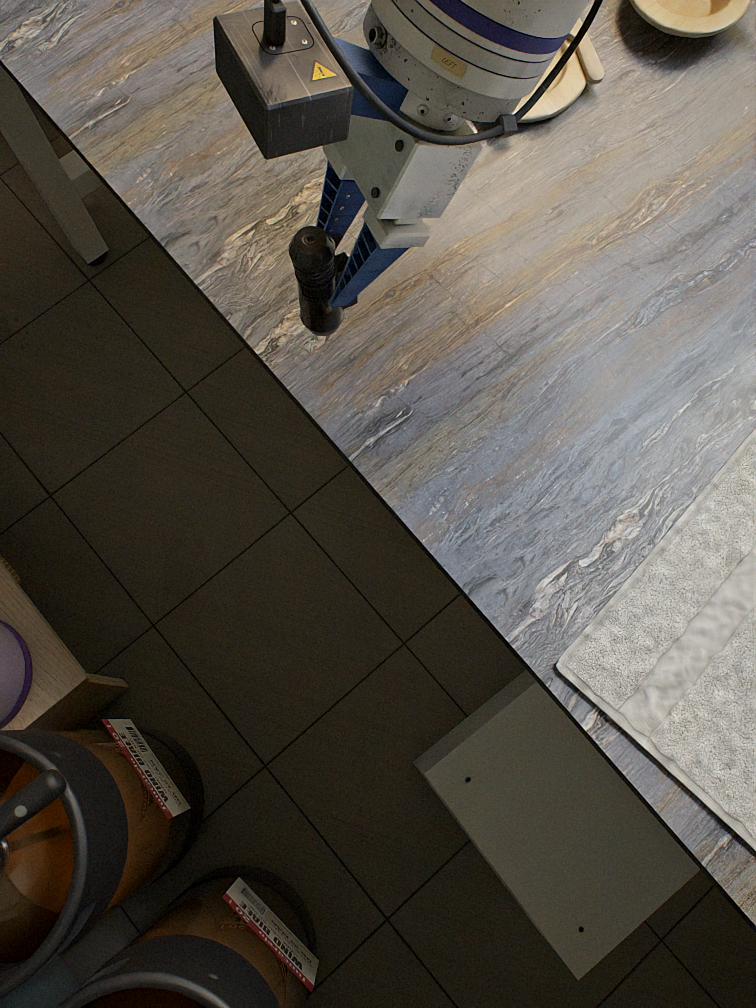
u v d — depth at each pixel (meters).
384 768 1.331
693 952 1.264
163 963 0.769
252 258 0.694
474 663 1.375
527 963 1.259
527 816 1.031
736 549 0.627
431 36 0.388
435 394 0.663
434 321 0.680
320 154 0.720
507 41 0.385
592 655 0.606
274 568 1.414
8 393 1.494
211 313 1.538
